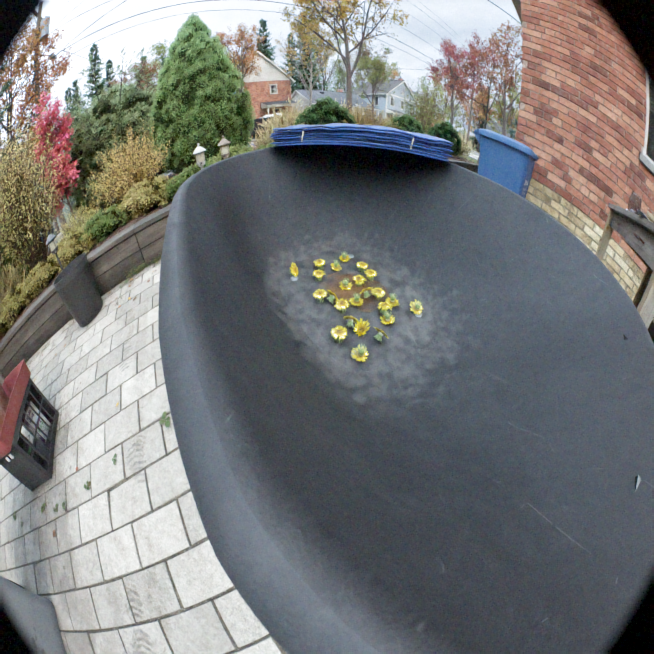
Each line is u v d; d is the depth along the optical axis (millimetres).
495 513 104
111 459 624
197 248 167
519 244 360
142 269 1623
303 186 673
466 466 179
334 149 661
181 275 114
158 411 798
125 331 1127
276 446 66
